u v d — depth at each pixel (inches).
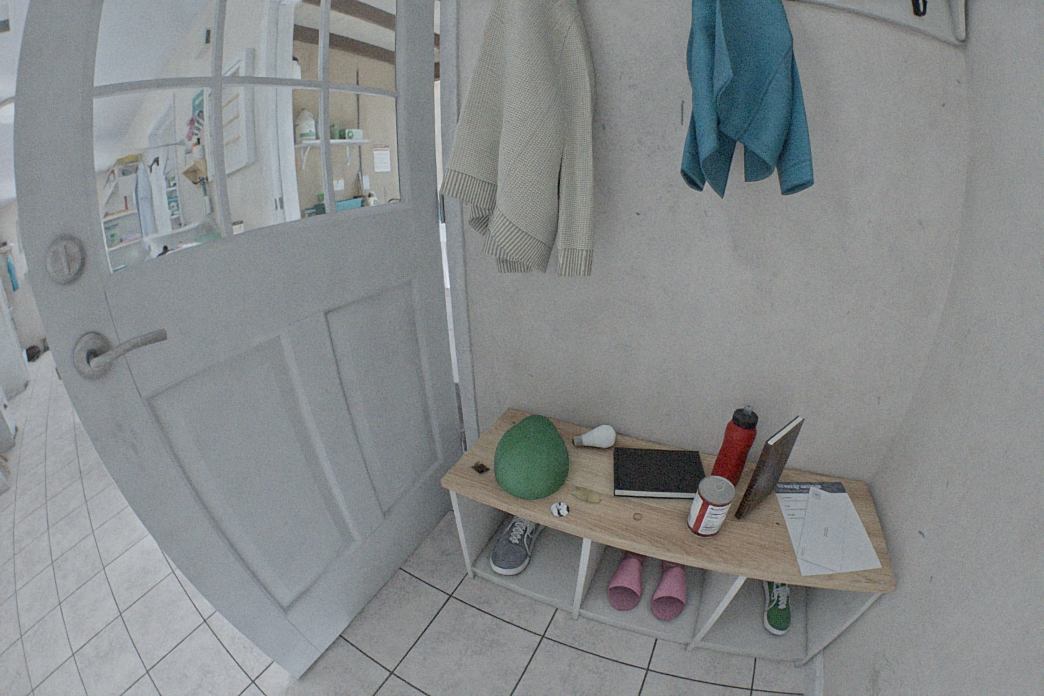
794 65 16.23
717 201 27.00
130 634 21.34
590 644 32.49
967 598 9.53
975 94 11.22
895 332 23.26
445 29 29.18
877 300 23.34
